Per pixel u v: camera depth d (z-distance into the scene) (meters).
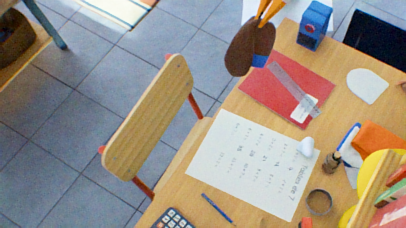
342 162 0.942
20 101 1.831
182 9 2.062
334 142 0.963
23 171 1.693
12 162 1.709
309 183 0.920
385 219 0.372
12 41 1.707
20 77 1.883
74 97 1.842
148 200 1.647
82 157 1.721
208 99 1.845
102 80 1.881
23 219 1.609
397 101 1.011
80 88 1.862
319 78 1.030
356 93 1.016
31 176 1.684
